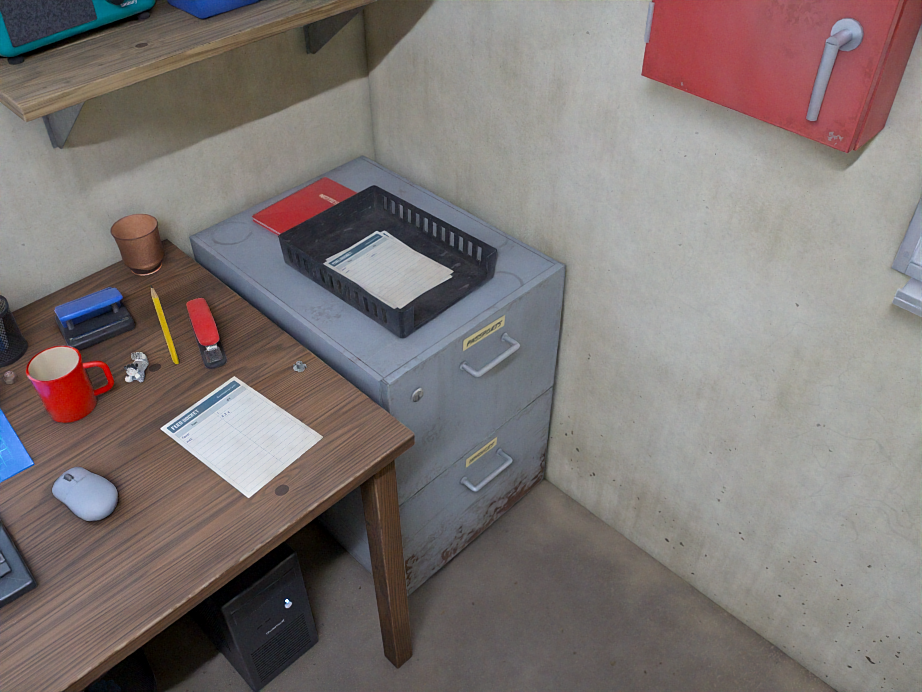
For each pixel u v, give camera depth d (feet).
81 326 4.599
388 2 5.375
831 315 4.121
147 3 3.975
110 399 4.244
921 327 3.793
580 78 4.541
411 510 5.293
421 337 4.708
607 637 5.833
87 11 3.746
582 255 5.236
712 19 3.411
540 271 5.175
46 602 3.363
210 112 5.129
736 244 4.334
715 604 6.024
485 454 5.690
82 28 3.779
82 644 3.226
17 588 3.353
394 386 4.459
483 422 5.435
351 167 6.135
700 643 5.793
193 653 5.730
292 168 5.841
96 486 3.667
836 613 5.146
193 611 5.658
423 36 5.295
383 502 4.382
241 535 3.623
